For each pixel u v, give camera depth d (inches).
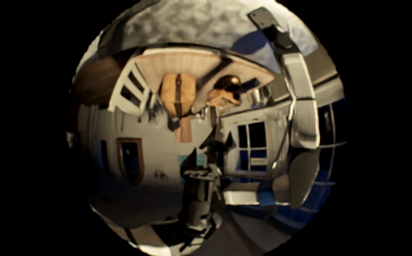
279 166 29.67
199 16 4.20
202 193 5.63
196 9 3.25
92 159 37.07
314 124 3.00
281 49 3.89
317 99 12.99
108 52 3.79
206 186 6.38
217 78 16.28
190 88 13.65
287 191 3.57
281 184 4.42
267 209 27.68
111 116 54.02
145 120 64.40
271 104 35.75
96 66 13.83
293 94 4.27
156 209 48.11
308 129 3.36
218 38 7.36
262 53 8.82
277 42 3.92
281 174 27.96
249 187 6.76
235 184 8.65
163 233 2.30
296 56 3.07
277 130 32.68
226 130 53.45
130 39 4.34
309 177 2.37
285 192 3.66
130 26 2.53
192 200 5.25
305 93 3.45
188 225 3.22
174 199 58.66
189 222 3.30
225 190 8.01
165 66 11.26
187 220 3.44
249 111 44.10
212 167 7.43
